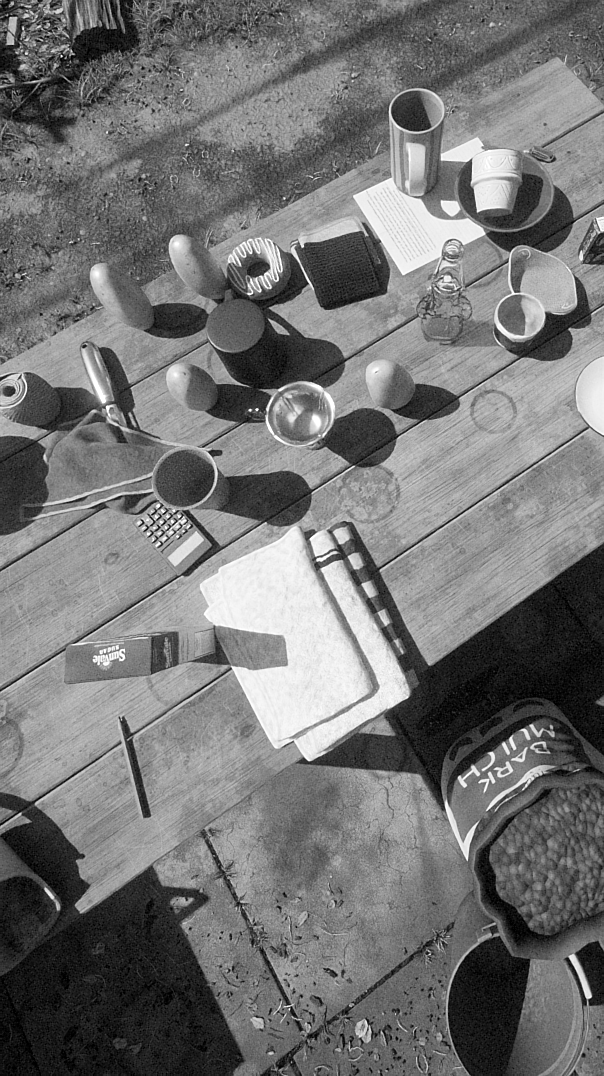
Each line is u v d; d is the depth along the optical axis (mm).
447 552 689
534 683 1375
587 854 878
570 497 706
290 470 718
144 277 1688
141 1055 1193
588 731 1348
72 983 1227
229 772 628
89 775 629
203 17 1941
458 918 1203
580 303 776
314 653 607
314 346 763
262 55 1903
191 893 1268
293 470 718
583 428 731
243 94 1866
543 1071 999
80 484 696
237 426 741
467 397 742
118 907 1263
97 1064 1188
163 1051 1194
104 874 603
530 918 870
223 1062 1188
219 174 1778
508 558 687
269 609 619
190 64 1899
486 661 1391
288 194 1757
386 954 1235
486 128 855
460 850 1284
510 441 725
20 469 721
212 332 656
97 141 1819
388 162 840
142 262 1703
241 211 1746
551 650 1397
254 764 630
